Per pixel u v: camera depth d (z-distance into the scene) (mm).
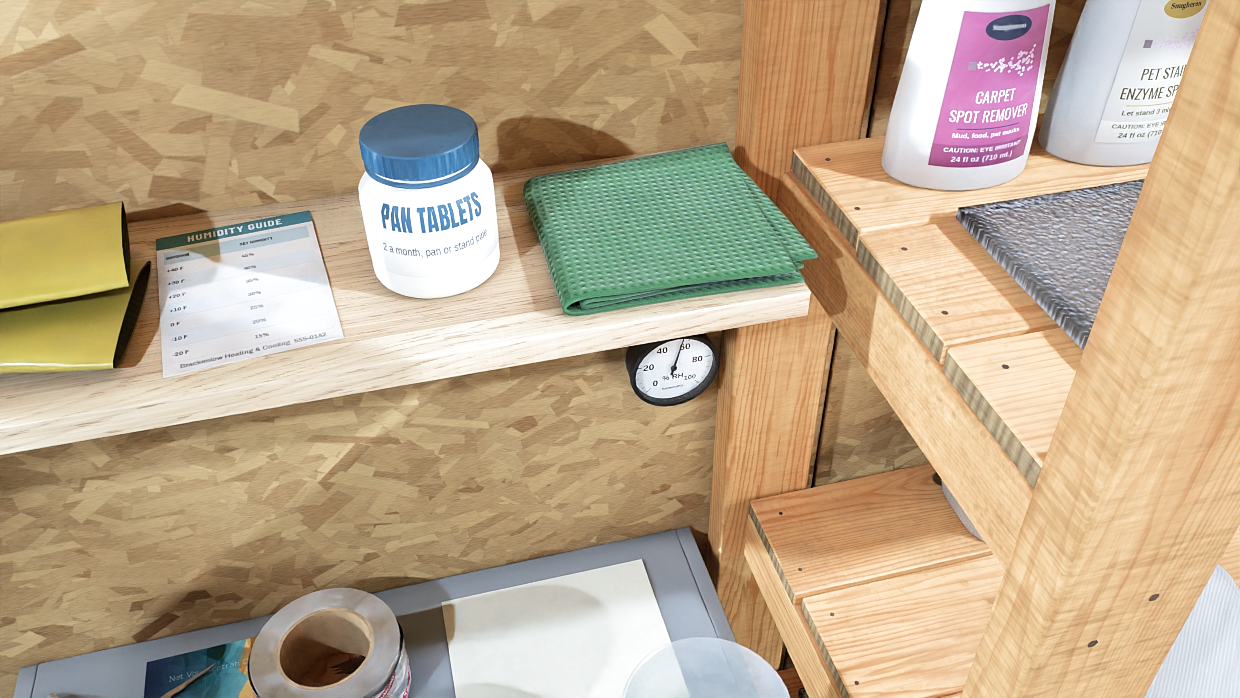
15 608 899
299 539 936
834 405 1011
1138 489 428
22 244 603
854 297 685
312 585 978
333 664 941
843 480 1088
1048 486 460
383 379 593
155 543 895
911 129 692
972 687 562
